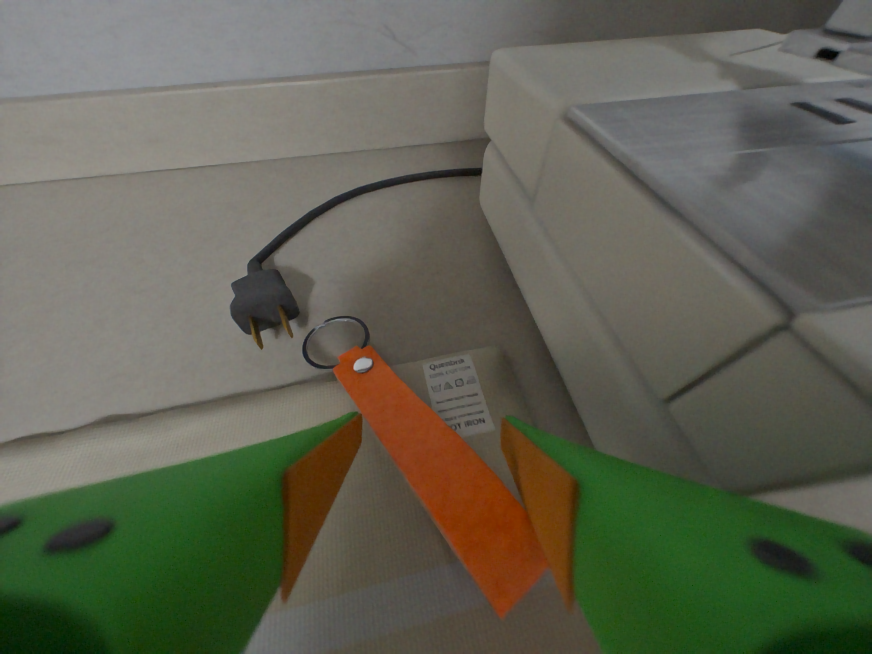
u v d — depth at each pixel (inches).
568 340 3.92
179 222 7.83
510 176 5.22
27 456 4.26
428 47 8.78
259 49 8.24
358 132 9.59
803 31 3.06
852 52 2.74
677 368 2.36
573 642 3.02
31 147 8.55
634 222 2.57
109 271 6.74
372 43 8.52
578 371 3.79
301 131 9.31
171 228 7.68
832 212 2.07
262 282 5.69
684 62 4.26
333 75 8.61
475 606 3.21
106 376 5.13
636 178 2.63
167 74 8.33
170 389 4.96
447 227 7.43
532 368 5.03
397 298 6.05
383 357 5.23
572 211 3.42
